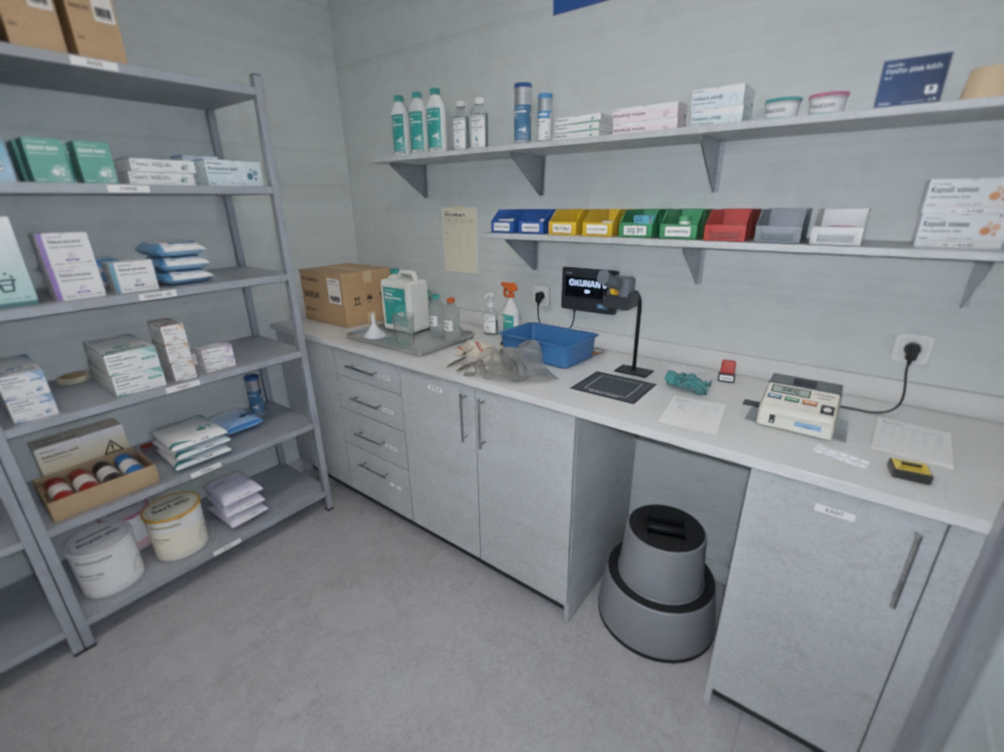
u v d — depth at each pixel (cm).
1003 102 91.7
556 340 190.1
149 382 164.0
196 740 135.3
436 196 222.4
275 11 210.9
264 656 160.2
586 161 173.2
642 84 154.2
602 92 162.7
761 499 112.8
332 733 136.6
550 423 146.1
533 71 175.6
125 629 171.0
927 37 113.1
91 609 165.1
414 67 208.4
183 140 193.2
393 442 202.9
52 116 161.8
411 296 207.1
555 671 153.8
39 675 154.6
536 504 160.3
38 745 134.5
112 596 170.5
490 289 218.7
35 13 127.6
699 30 140.5
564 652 160.2
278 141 223.4
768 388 126.5
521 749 132.0
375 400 202.0
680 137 133.6
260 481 240.1
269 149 177.3
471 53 189.2
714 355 163.5
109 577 168.7
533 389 149.6
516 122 168.2
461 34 189.4
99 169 142.8
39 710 143.9
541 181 186.5
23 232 161.9
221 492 202.5
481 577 192.7
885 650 105.6
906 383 129.1
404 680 151.5
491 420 161.8
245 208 217.7
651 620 153.3
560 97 172.2
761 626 122.4
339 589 187.6
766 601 119.6
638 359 176.5
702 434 119.7
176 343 168.1
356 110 238.3
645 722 138.5
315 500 227.5
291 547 210.8
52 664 158.3
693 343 168.6
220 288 173.7
